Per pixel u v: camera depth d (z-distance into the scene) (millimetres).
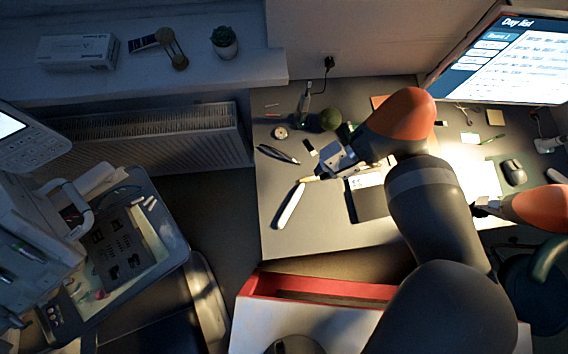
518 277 1014
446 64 563
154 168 1397
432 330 260
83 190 631
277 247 824
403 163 438
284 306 770
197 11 826
